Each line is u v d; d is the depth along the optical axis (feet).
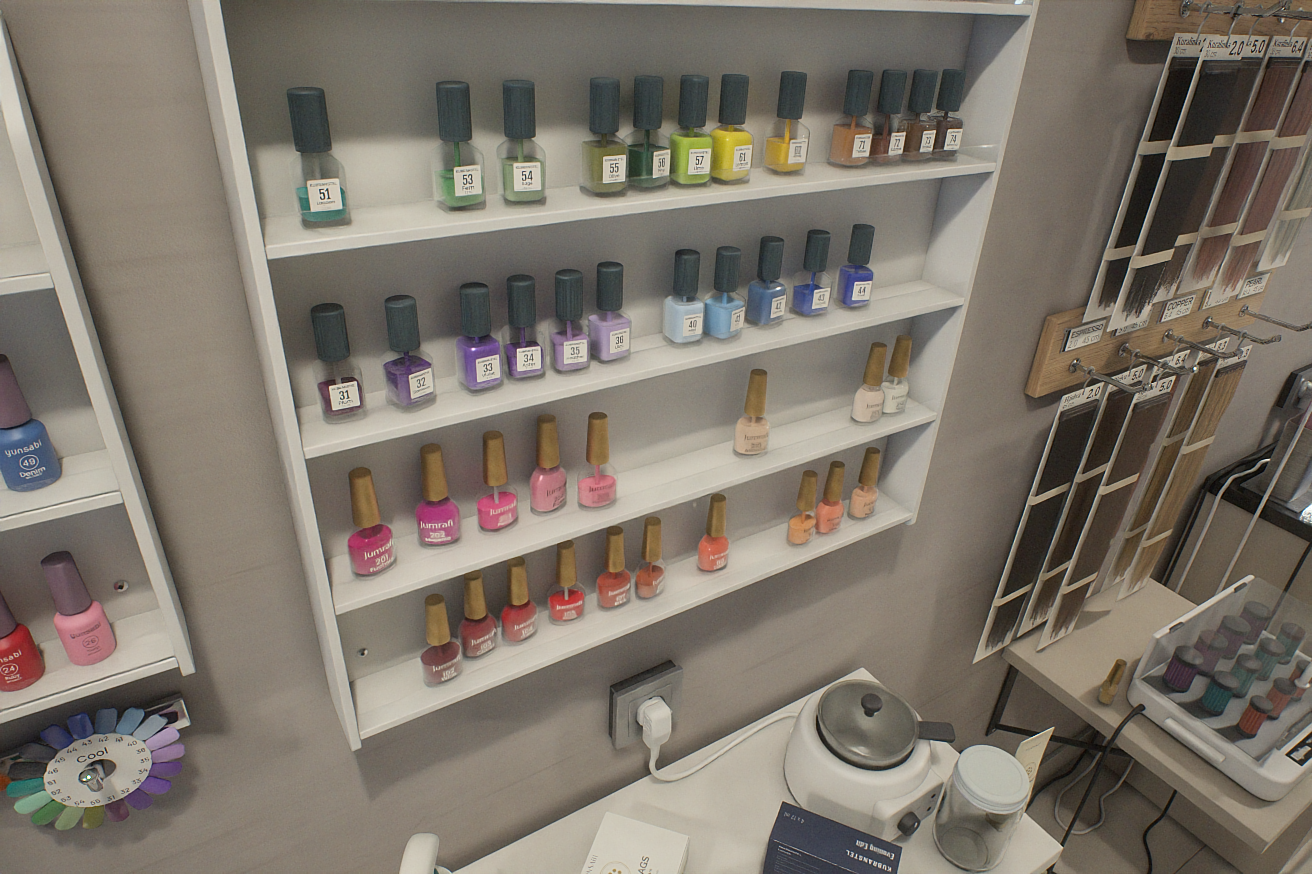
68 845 2.073
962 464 3.597
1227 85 2.915
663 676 2.993
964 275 2.669
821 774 2.995
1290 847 5.301
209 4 1.286
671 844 2.854
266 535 1.993
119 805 1.988
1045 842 3.079
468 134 1.680
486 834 2.968
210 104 1.487
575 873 2.902
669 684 3.022
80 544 1.728
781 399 2.714
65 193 1.480
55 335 1.536
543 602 2.543
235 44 1.486
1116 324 3.291
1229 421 5.140
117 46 1.426
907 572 3.760
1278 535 4.955
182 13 1.455
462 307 1.864
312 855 2.550
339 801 2.510
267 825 2.399
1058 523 4.414
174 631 1.726
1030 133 2.855
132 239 1.569
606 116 1.803
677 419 2.502
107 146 1.483
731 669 3.339
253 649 2.113
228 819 2.312
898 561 3.672
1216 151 3.282
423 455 1.998
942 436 3.410
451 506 2.085
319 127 1.515
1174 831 5.939
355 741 2.132
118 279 1.586
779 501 2.950
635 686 2.946
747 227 2.317
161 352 1.686
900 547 3.627
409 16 1.621
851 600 3.603
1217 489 5.171
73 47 1.394
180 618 1.787
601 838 2.862
